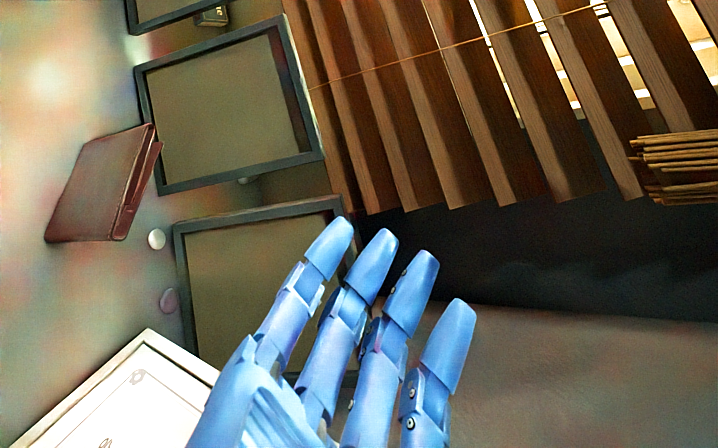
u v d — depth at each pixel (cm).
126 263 32.0
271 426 7.2
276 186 48.9
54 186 29.3
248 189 48.4
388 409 11.1
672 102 25.5
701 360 24.6
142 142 26.5
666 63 26.2
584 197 31.7
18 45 30.6
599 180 28.8
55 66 32.6
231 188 45.9
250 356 10.0
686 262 28.1
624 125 27.5
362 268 14.1
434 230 38.6
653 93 25.7
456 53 33.9
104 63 36.8
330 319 12.7
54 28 33.7
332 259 13.8
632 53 26.5
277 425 7.3
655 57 26.3
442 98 35.3
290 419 7.7
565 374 26.2
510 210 34.8
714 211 27.4
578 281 31.7
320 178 45.1
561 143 29.5
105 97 35.7
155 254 34.5
